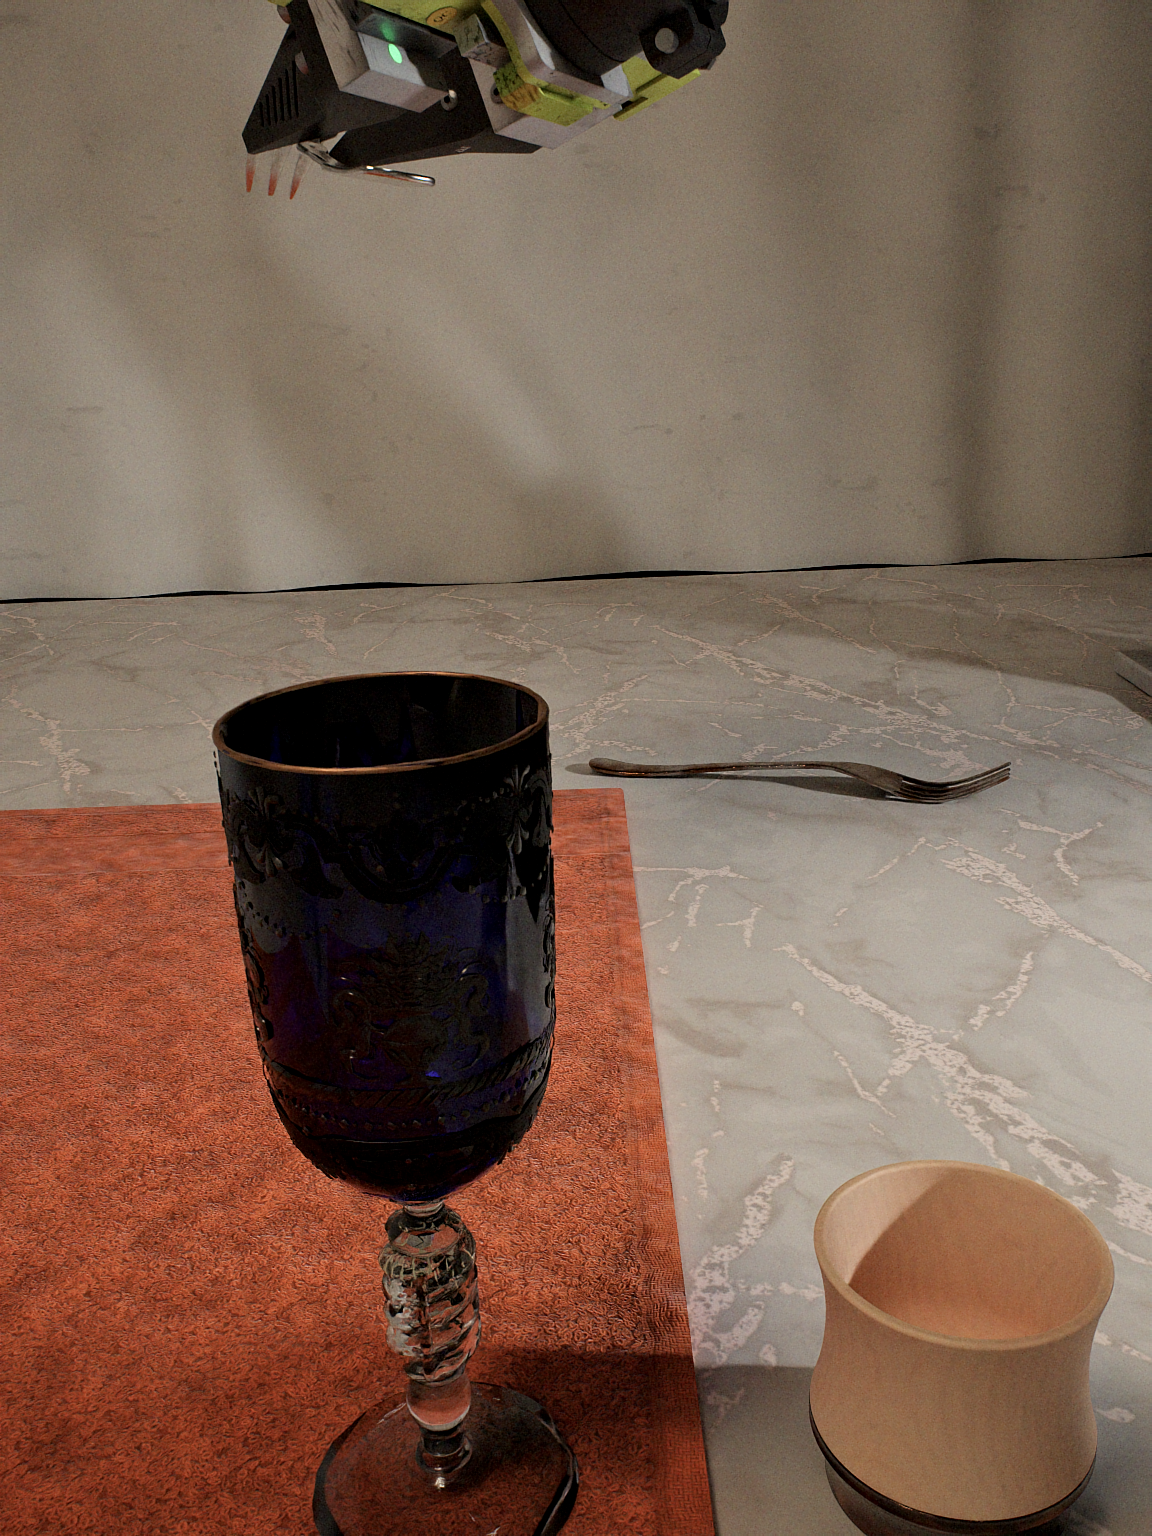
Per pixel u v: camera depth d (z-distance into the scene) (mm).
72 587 1126
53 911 550
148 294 1062
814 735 736
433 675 255
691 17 374
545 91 395
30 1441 297
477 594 1089
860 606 1007
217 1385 311
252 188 1037
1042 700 780
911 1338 247
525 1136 396
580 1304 331
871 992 476
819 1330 326
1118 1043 440
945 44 1017
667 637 942
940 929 519
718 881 566
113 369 1071
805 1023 458
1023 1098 413
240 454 1091
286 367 1081
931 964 493
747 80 1021
